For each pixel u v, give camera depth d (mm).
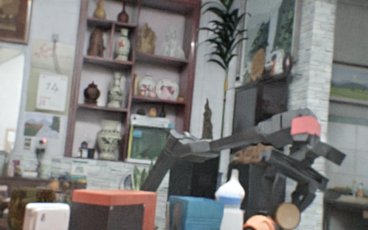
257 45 4607
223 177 4942
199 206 810
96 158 4881
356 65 5426
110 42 4723
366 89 5452
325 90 3761
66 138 4533
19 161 4352
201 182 4426
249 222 1091
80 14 4637
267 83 4152
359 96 5424
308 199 1048
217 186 4745
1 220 2892
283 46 4132
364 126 5432
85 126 4871
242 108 4567
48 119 4515
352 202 4763
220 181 4760
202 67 4954
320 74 3757
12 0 4490
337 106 5362
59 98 4522
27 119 4467
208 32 4994
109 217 855
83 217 869
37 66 4516
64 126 4551
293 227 1008
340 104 5373
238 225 906
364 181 5389
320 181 1081
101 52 4753
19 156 4429
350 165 5356
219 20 5035
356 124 5407
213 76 4981
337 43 5408
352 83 5410
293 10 4049
